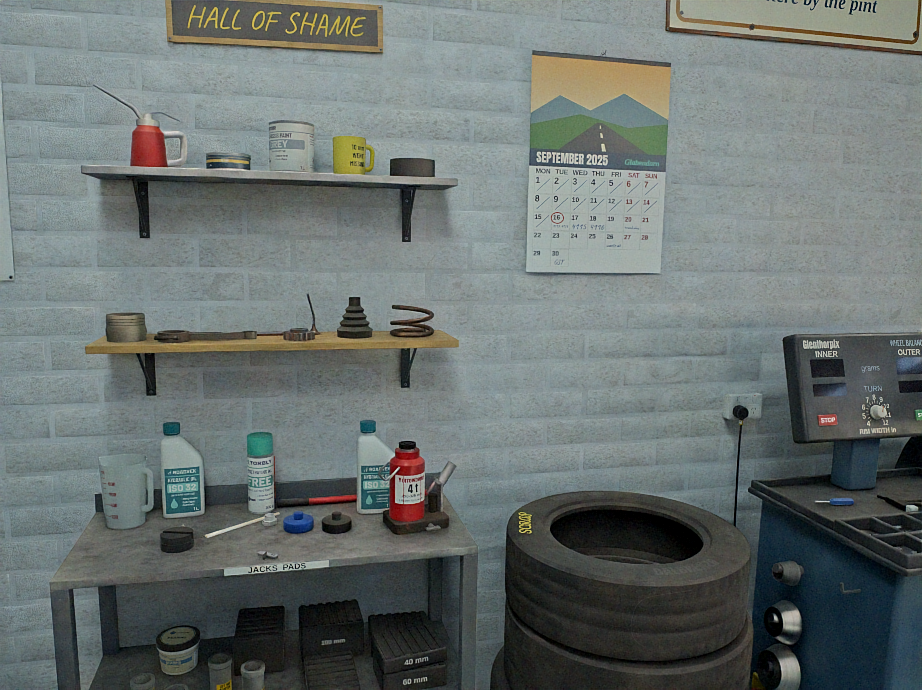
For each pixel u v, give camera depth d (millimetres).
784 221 2234
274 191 1855
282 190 1860
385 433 2018
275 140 1732
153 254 1806
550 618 1624
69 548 1854
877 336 2037
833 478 2093
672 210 2135
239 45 1787
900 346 2052
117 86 1733
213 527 1740
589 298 2111
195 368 1870
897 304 2383
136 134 1654
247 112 1813
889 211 2324
